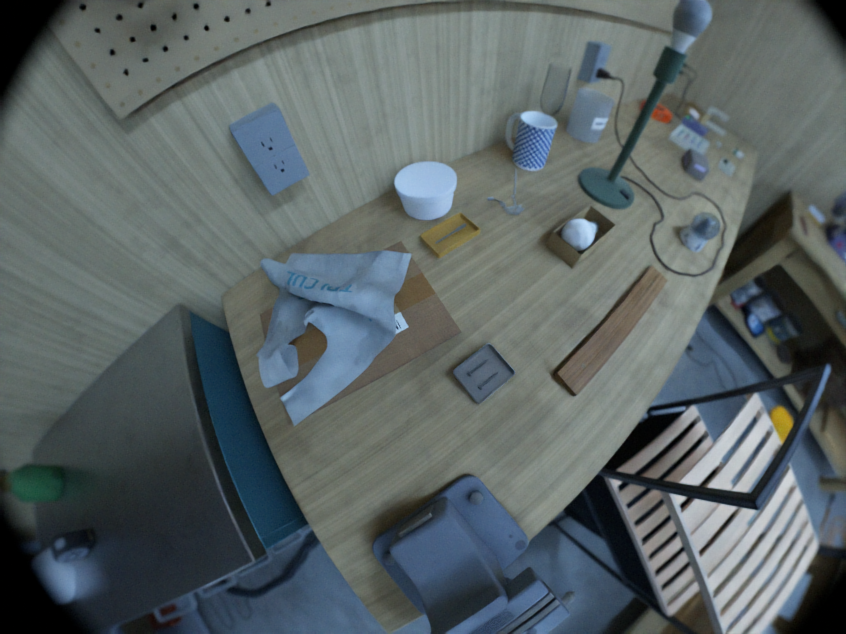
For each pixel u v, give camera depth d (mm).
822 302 569
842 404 575
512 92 507
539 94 556
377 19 255
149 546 184
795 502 176
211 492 235
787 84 486
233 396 395
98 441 245
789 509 174
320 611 719
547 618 130
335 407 338
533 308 397
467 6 294
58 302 192
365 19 247
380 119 395
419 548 203
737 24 503
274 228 424
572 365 339
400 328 386
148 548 182
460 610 149
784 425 696
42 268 154
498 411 330
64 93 89
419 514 244
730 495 147
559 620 127
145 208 240
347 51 273
